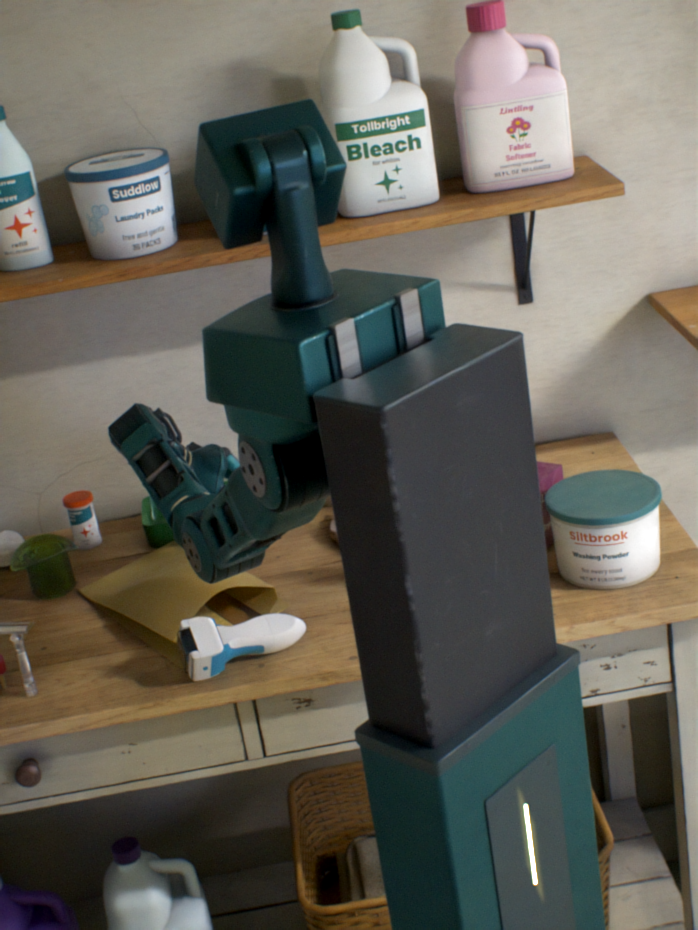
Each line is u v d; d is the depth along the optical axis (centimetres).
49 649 202.6
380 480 129.5
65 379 232.9
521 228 230.7
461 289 233.9
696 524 254.0
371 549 134.1
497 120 209.4
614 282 236.0
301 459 147.6
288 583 210.2
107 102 217.6
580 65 222.5
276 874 257.9
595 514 191.0
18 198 208.8
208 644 187.0
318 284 140.1
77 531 230.1
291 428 145.0
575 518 190.9
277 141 135.7
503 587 143.1
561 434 245.1
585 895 161.4
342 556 137.6
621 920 234.4
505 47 206.9
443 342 139.3
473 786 142.5
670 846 277.2
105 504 241.6
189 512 186.1
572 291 235.8
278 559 217.9
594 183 209.4
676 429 246.8
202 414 237.4
